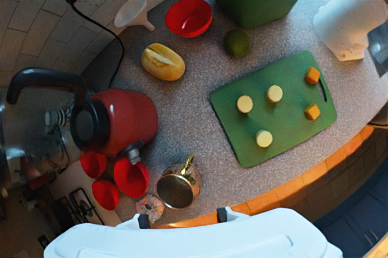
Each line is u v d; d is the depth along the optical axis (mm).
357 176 917
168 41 356
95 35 333
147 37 368
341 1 113
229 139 338
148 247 76
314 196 1087
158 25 357
